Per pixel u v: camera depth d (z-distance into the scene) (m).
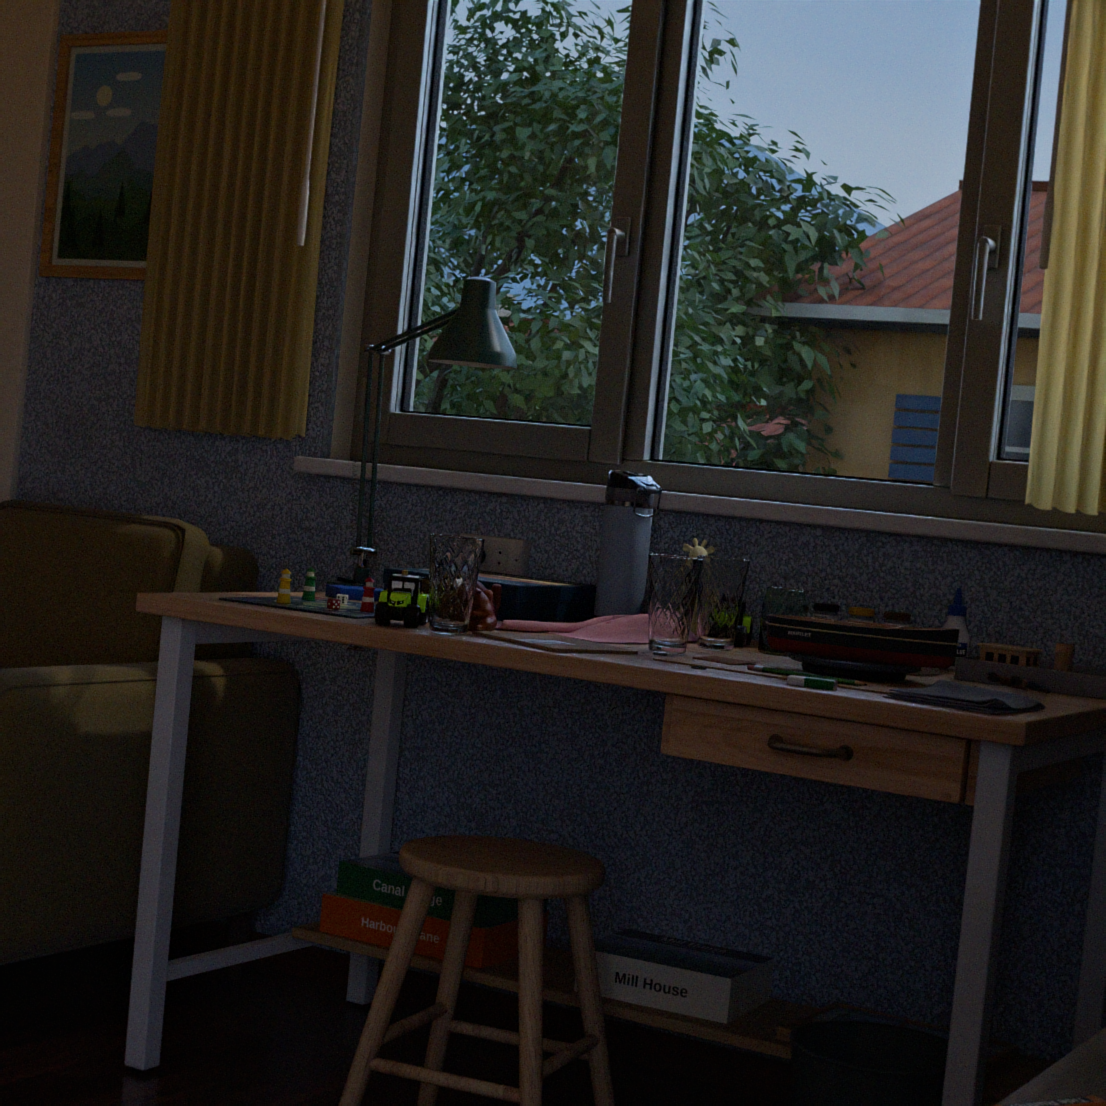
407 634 2.872
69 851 3.278
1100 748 2.851
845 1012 3.146
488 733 3.644
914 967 3.234
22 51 4.234
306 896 3.845
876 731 2.541
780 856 3.354
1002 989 3.159
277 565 3.894
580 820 3.547
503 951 3.362
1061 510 3.080
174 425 3.954
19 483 4.243
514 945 3.393
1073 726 2.599
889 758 2.532
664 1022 3.102
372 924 3.402
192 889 3.555
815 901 3.321
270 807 3.724
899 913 3.248
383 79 3.879
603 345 3.603
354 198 3.839
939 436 3.308
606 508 3.301
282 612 3.011
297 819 3.858
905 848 3.244
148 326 4.016
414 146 3.818
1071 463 3.079
